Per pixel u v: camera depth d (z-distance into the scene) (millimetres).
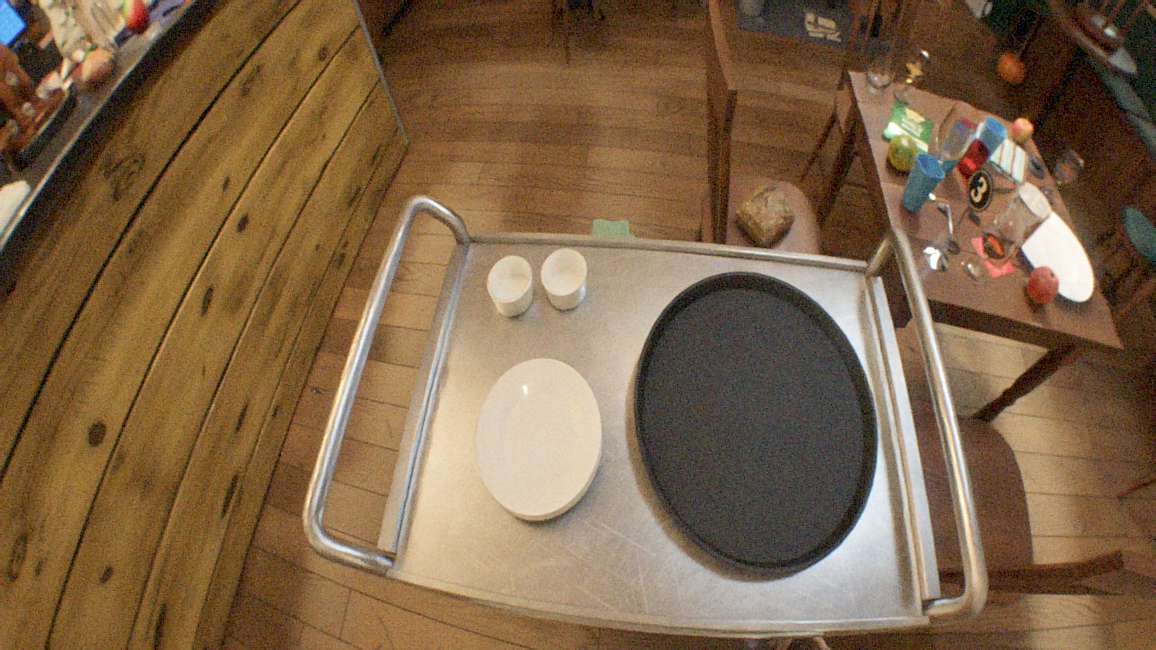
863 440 523
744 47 2457
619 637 1174
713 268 653
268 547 1284
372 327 518
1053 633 1036
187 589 1001
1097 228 1816
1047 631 1043
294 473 1402
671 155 2013
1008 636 1060
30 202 514
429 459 540
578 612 449
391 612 1207
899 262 540
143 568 855
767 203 1127
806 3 2743
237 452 1219
